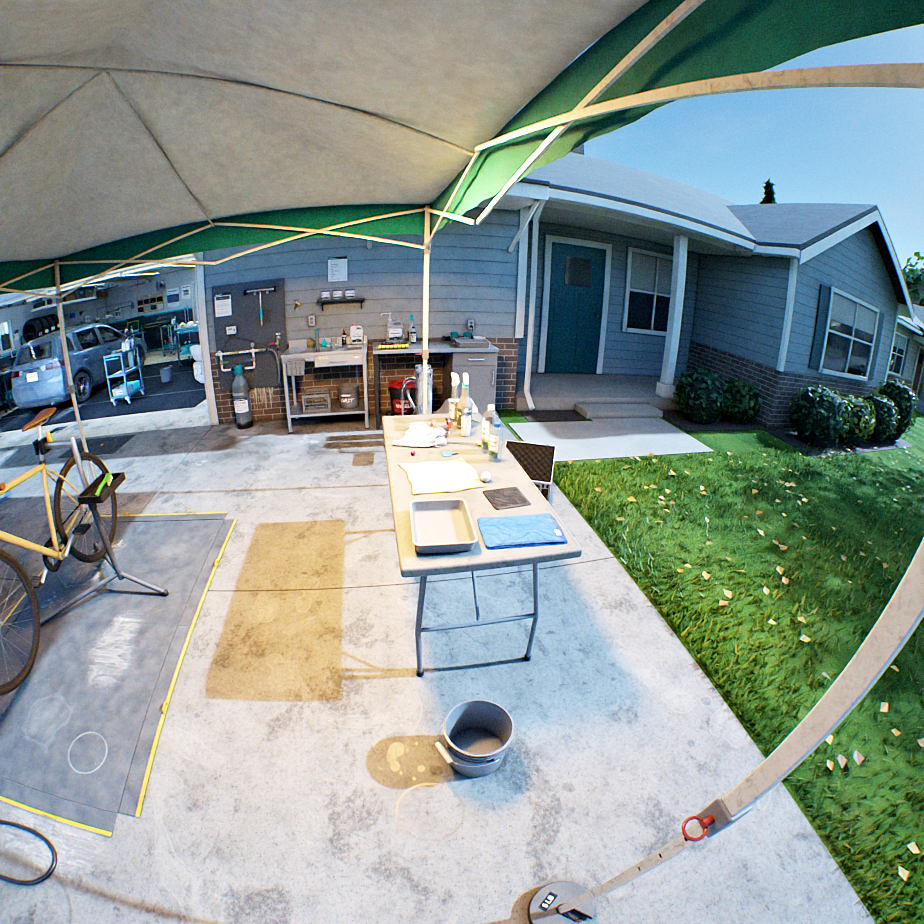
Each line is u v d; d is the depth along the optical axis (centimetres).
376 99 99.3
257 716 144.0
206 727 133.1
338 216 251.3
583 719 150.8
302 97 103.2
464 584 234.0
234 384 431.0
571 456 399.8
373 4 50.4
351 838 101.6
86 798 84.2
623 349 667.7
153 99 105.1
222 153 157.3
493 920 75.9
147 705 134.3
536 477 339.7
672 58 36.5
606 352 664.5
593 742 139.7
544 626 203.7
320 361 416.0
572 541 145.1
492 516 159.8
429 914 77.8
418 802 117.5
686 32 31.7
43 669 130.0
